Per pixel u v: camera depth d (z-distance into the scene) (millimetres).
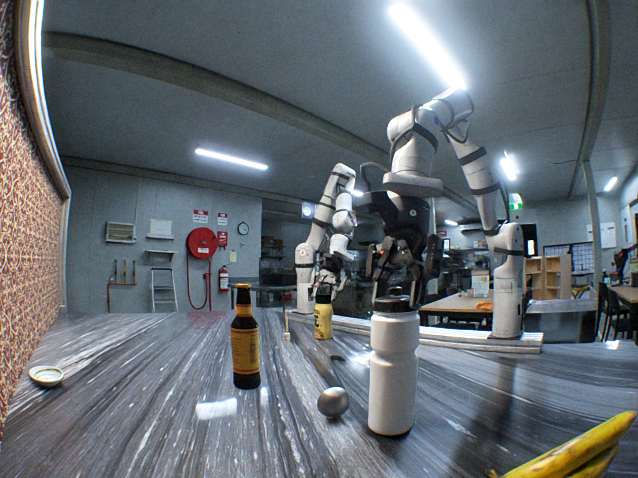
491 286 3837
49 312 703
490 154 3727
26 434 130
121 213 3905
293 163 4374
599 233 2878
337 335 1056
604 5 568
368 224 11176
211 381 564
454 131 721
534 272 3221
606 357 398
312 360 760
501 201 6795
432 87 2281
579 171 3562
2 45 96
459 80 2023
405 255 411
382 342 382
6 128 233
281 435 369
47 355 445
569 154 3270
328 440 357
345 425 403
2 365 194
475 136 3199
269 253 9527
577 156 3277
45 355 439
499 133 3028
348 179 1368
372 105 2677
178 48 1669
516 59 1664
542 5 1012
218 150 3699
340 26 1612
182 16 1358
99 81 1782
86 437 227
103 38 1304
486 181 696
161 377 539
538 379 442
